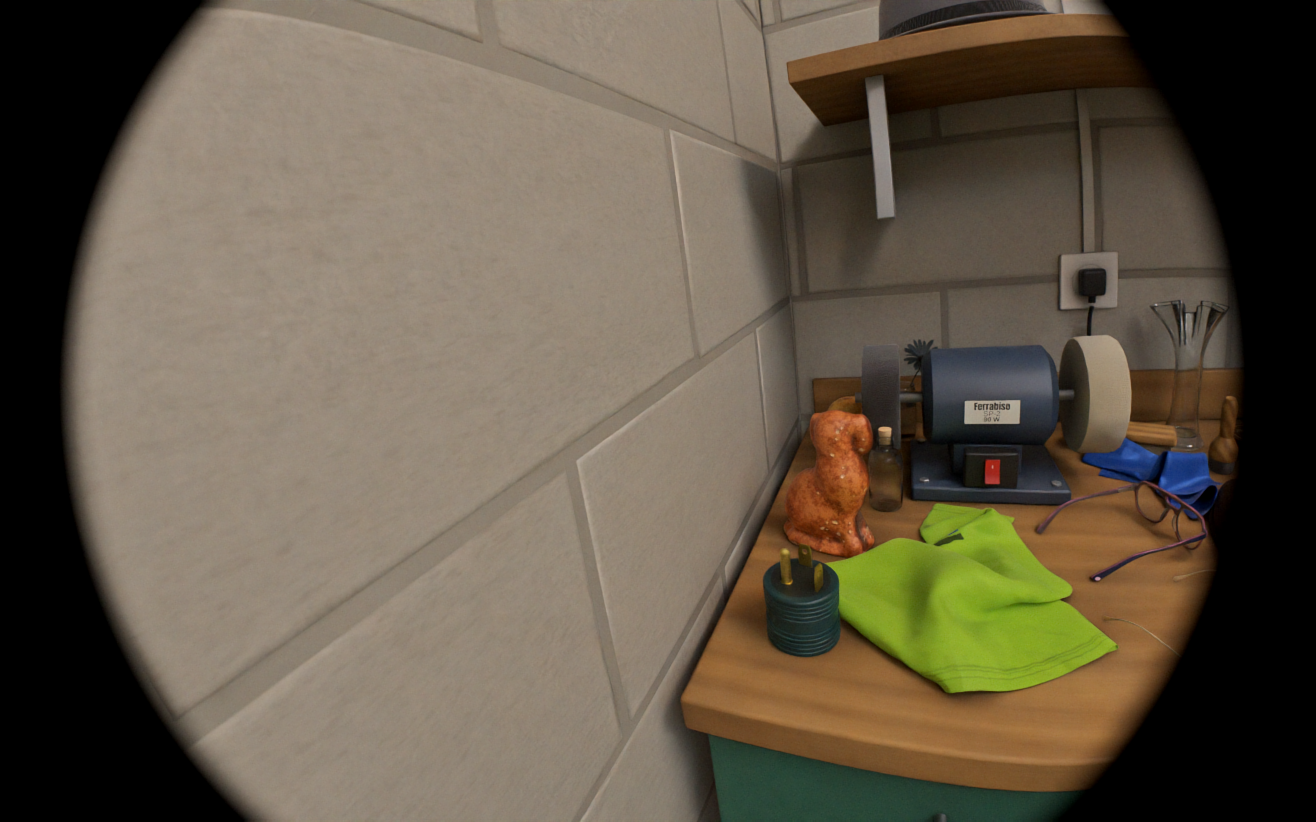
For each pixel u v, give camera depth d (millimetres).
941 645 364
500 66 260
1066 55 480
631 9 391
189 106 131
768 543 585
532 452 279
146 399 125
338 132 179
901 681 371
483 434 246
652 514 407
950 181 752
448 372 228
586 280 329
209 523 140
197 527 137
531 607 274
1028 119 680
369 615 189
